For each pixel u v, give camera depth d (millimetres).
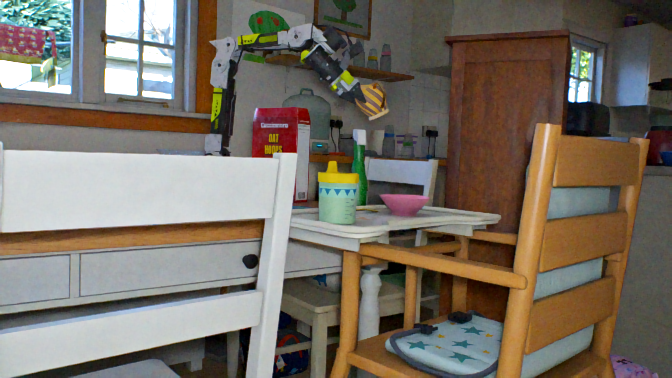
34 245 926
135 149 2379
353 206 982
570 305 808
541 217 685
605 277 920
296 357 2176
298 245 1306
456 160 1881
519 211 1804
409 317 1058
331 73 1470
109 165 586
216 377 2140
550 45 1741
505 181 1820
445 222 1097
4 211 529
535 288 756
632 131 5225
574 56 13887
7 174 524
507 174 1816
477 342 936
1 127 2068
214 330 722
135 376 1058
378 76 3056
